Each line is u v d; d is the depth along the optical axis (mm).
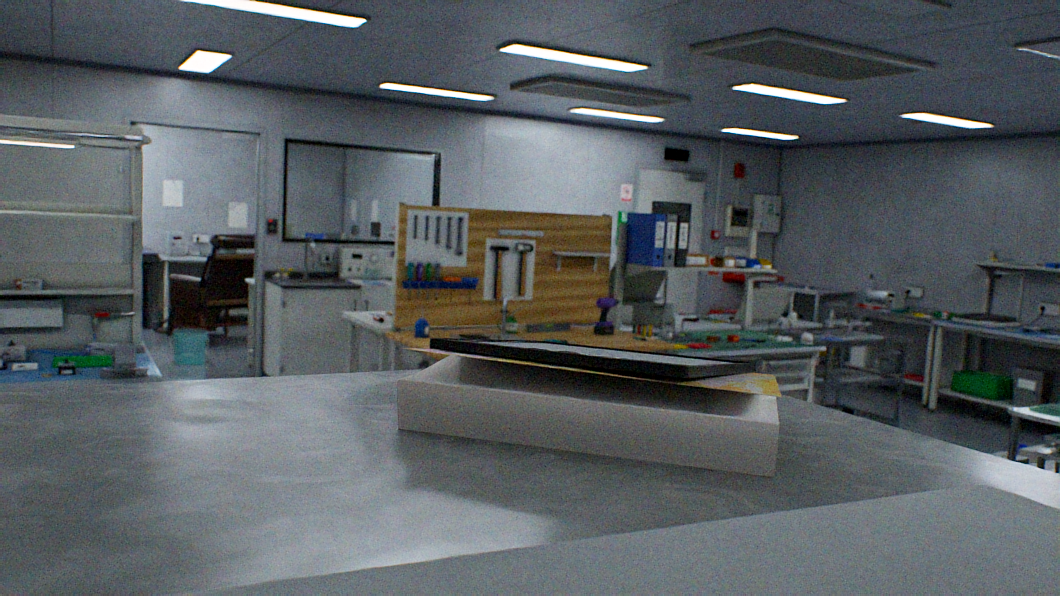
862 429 514
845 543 299
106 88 6180
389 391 546
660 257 5045
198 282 8222
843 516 327
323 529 311
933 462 448
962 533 316
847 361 8516
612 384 471
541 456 420
